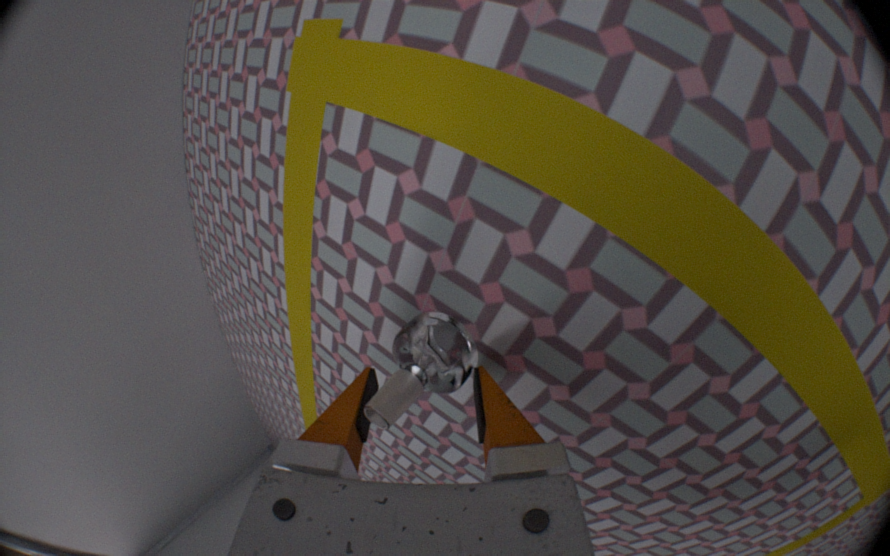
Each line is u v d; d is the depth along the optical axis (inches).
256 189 6.77
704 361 2.96
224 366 18.39
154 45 5.03
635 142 2.51
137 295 9.98
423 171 4.12
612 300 3.46
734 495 3.10
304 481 2.50
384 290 5.71
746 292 2.32
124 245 8.39
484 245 4.15
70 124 3.81
